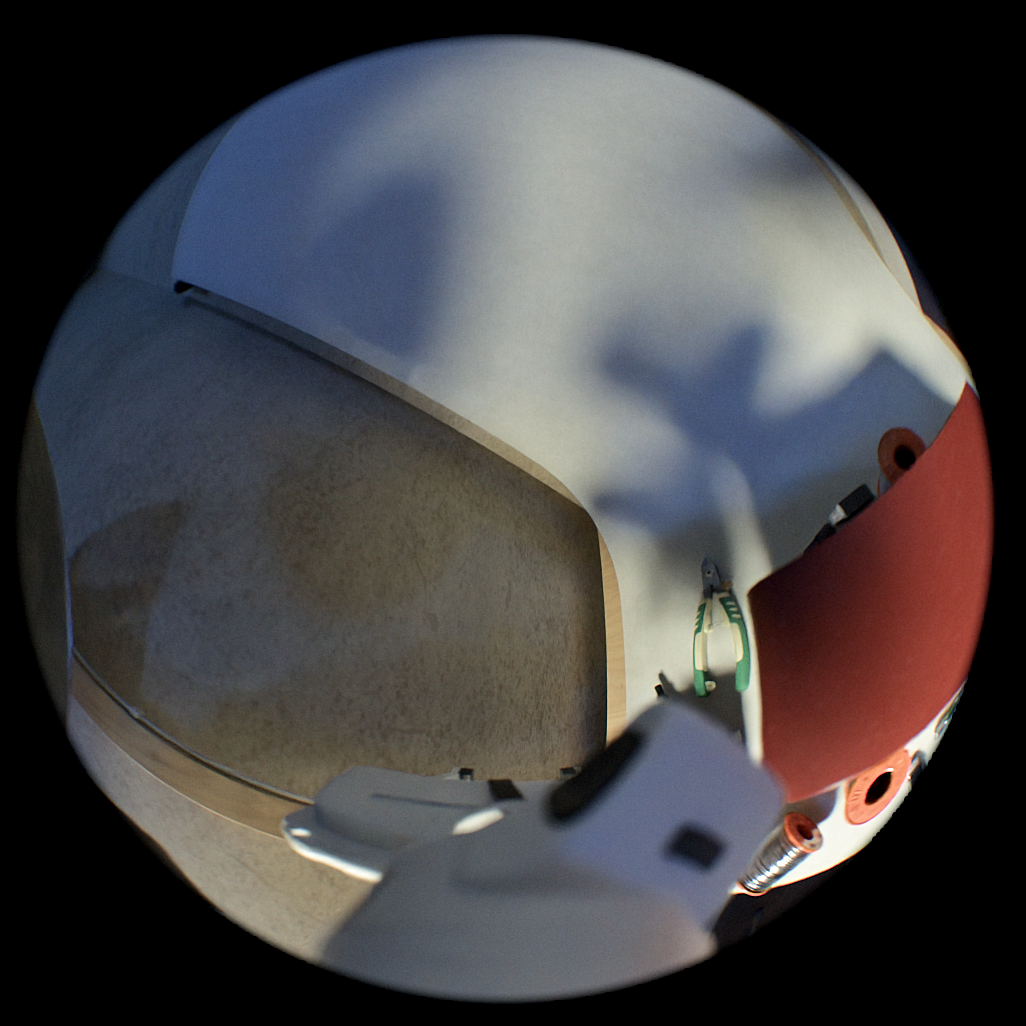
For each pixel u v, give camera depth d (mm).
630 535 393
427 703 236
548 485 519
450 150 128
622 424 349
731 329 228
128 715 56
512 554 391
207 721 117
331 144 95
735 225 139
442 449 410
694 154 89
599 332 271
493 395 345
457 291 251
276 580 211
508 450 471
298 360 327
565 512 510
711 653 240
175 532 161
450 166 143
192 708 113
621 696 303
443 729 230
